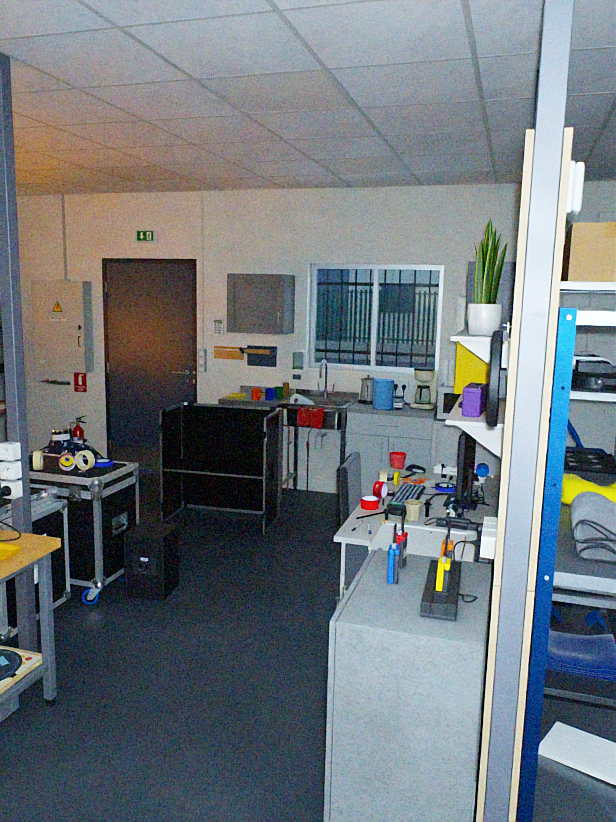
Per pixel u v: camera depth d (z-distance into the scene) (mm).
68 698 3035
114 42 2547
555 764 2426
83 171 5342
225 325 6349
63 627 3671
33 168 5260
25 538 2889
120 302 6646
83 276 6719
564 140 1508
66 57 2725
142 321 6606
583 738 2534
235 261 6223
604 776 2333
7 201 2765
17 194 6738
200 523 5373
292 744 2759
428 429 5446
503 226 5495
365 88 3040
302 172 5168
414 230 5708
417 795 1887
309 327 6196
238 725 2872
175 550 4132
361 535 3075
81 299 6594
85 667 3287
